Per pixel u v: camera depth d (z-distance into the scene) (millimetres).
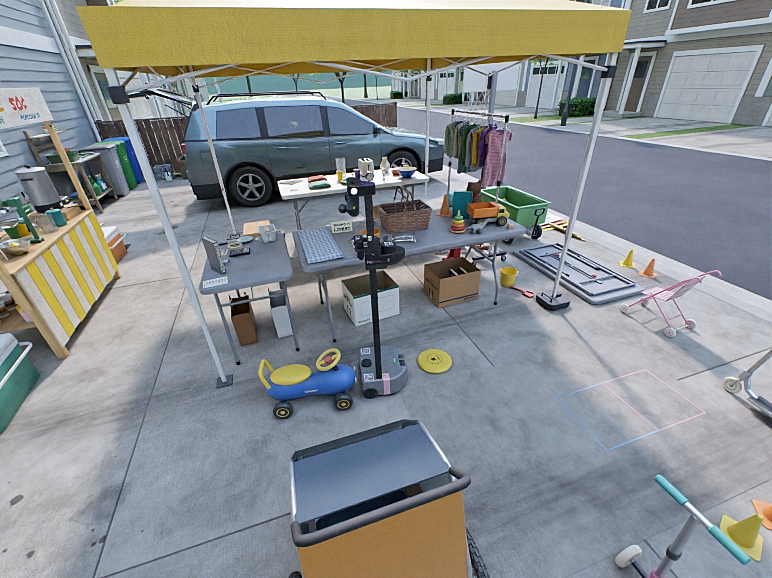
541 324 2982
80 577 1554
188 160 5513
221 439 2133
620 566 1478
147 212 6113
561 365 2556
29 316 2715
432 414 2229
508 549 1581
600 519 1672
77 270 3195
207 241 2345
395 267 3982
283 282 2482
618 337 2800
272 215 5716
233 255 2666
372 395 2344
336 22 1720
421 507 987
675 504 1717
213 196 5870
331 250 2630
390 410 2270
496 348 2743
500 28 1962
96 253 3579
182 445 2107
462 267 3521
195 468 1977
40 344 3010
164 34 1550
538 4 2160
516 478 1857
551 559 1543
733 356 2570
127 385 2553
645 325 2917
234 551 1618
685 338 2759
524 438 2058
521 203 4625
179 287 3775
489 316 3109
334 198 6408
